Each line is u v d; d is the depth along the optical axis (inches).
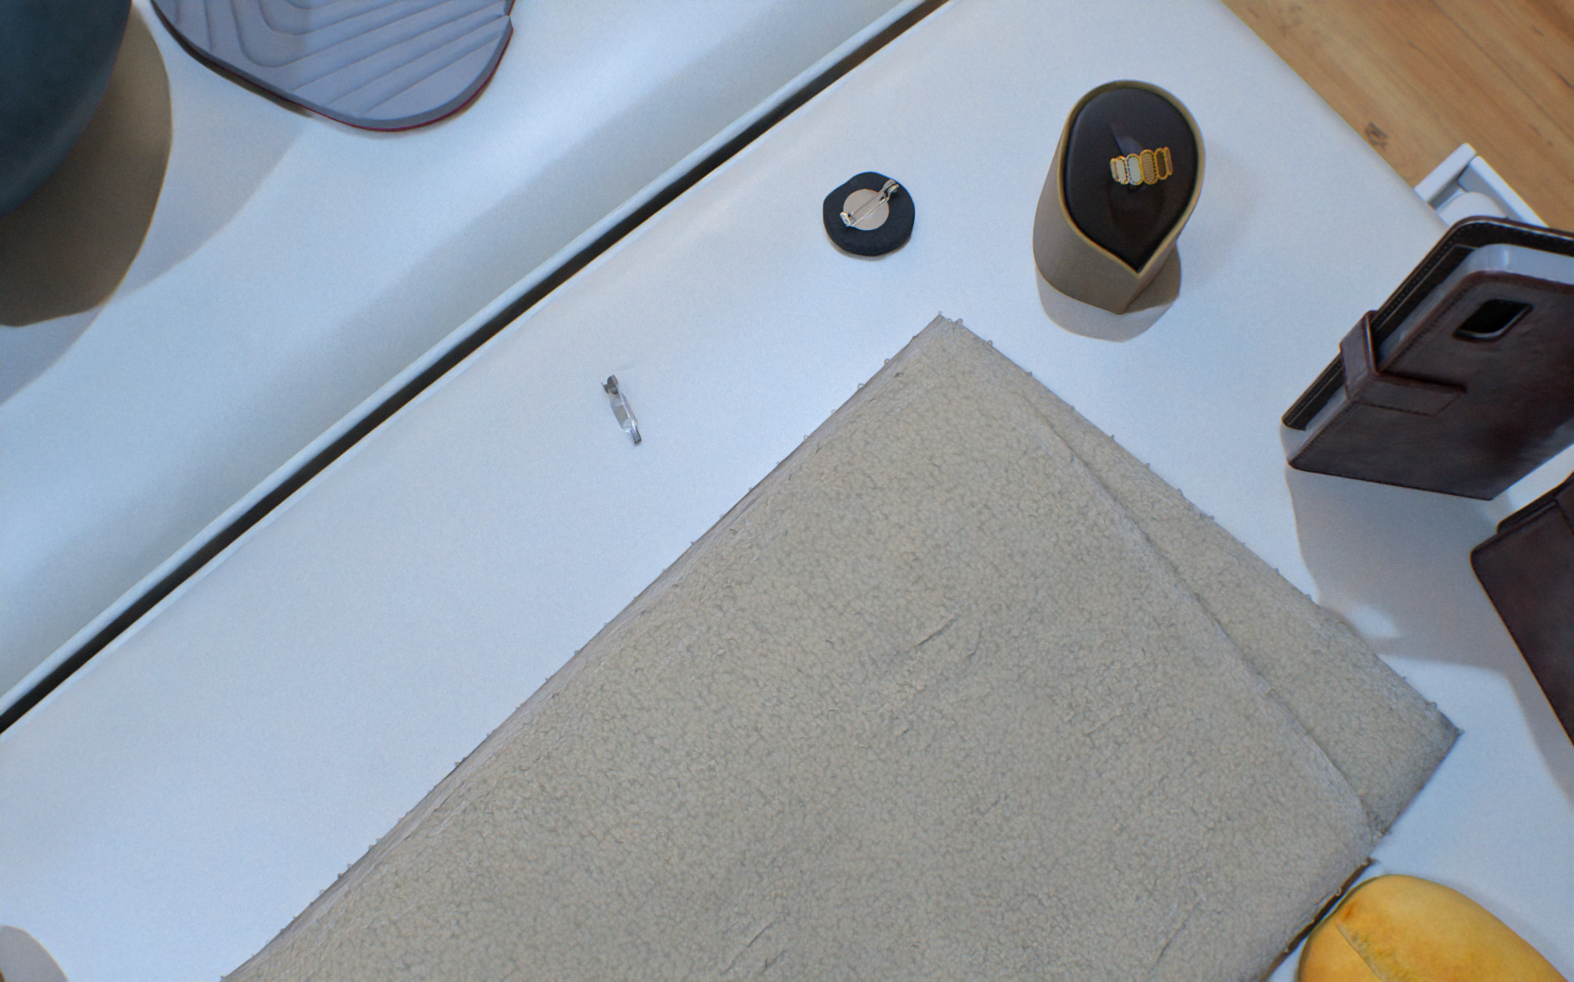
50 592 19.90
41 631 19.95
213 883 18.51
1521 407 16.35
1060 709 18.07
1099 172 18.60
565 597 19.39
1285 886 17.40
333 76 21.02
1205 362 20.02
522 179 21.08
